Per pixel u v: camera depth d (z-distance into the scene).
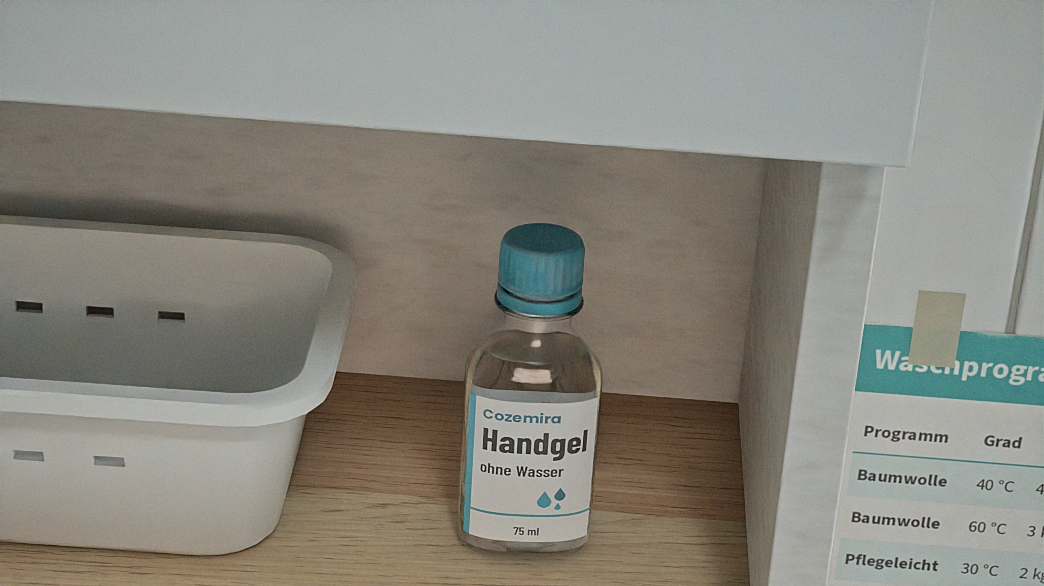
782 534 0.637
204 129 0.783
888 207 0.795
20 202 0.800
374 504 0.738
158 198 0.796
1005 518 0.849
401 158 0.783
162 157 0.789
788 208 0.672
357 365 0.822
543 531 0.706
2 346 0.775
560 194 0.786
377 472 0.758
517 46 0.521
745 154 0.530
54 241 0.763
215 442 0.670
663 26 0.517
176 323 0.771
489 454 0.694
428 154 0.782
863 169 0.584
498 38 0.521
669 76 0.522
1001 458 0.837
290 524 0.724
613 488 0.757
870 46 0.516
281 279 0.765
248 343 0.772
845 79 0.520
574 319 0.808
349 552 0.710
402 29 0.521
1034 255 0.800
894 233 0.799
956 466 0.840
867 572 0.864
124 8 0.523
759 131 0.527
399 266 0.803
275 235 0.767
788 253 0.660
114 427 0.669
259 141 0.783
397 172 0.786
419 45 0.522
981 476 0.841
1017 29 0.761
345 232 0.798
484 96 0.527
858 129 0.525
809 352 0.609
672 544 0.726
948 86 0.772
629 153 0.777
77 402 0.654
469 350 0.817
